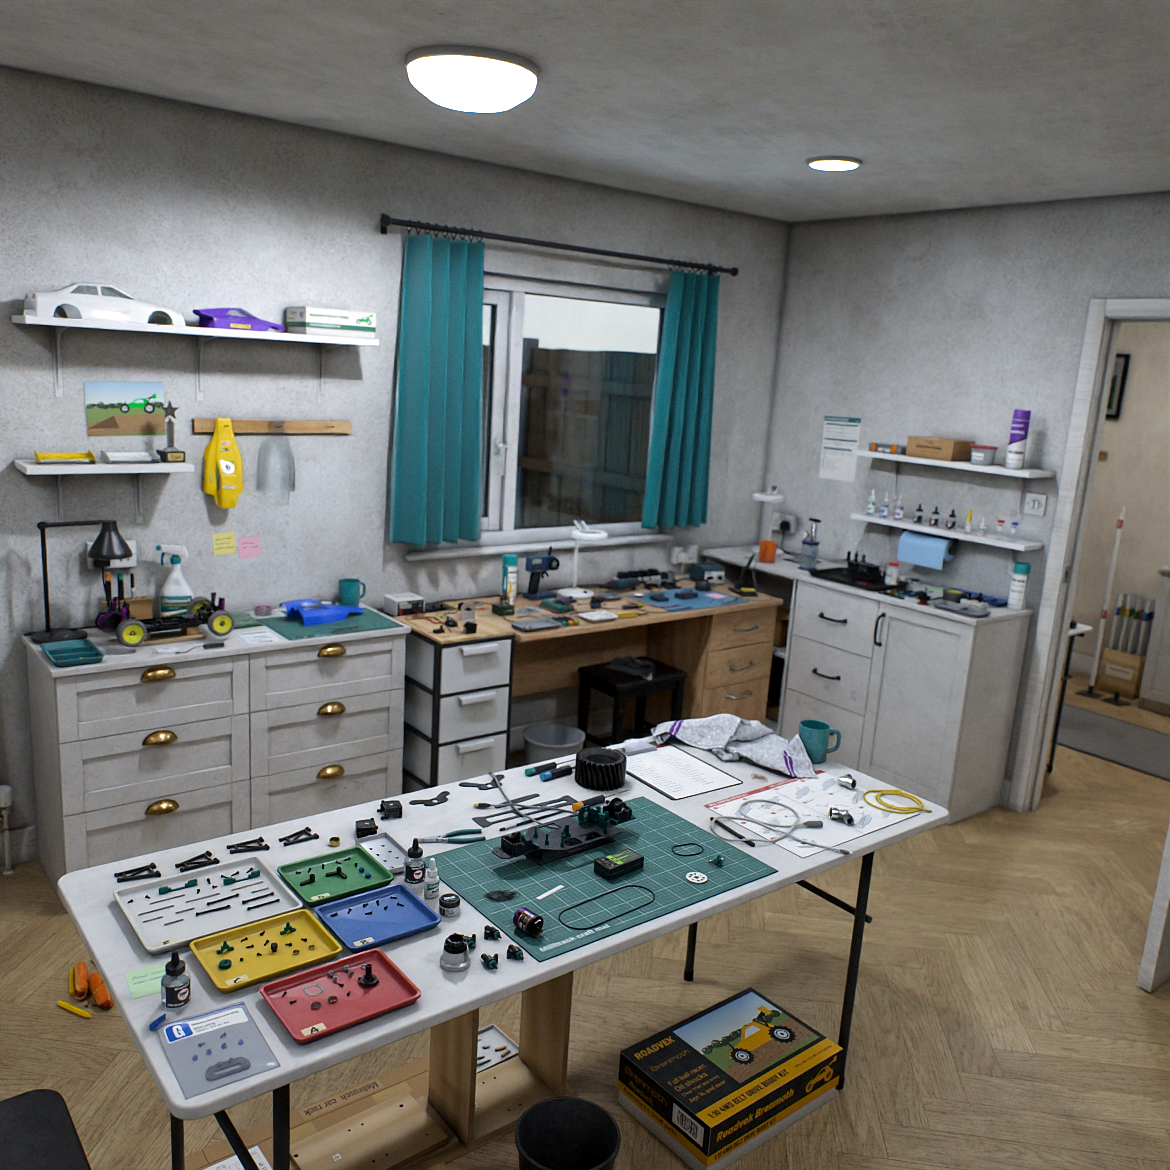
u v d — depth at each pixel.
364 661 3.541
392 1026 1.535
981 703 4.071
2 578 3.180
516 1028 2.703
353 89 2.927
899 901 3.488
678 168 3.790
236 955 1.681
